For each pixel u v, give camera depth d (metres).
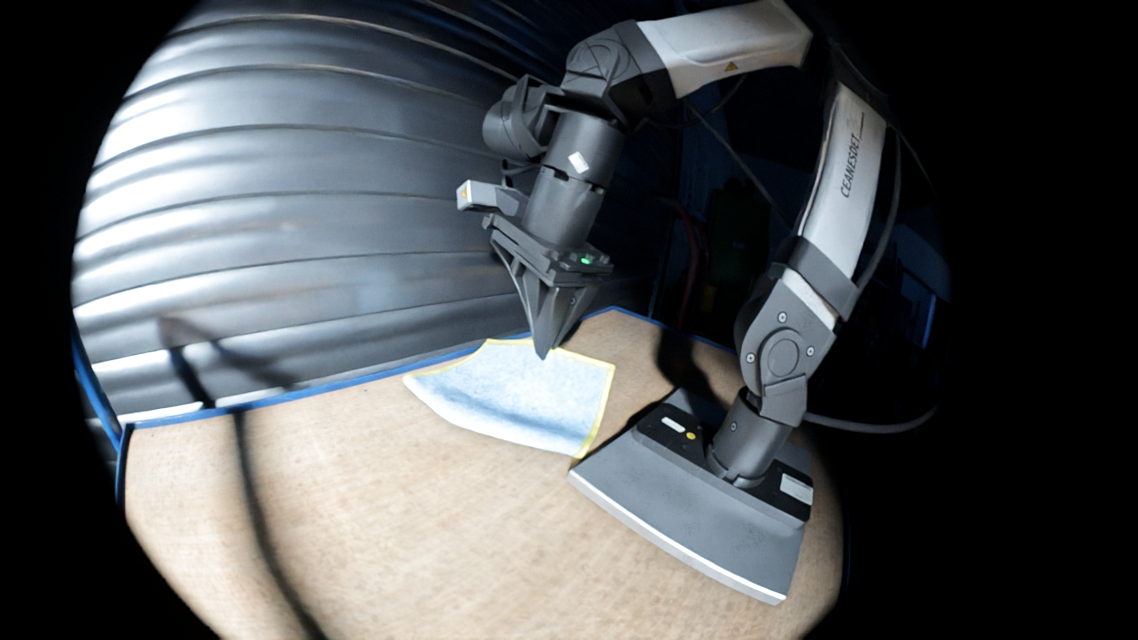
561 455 0.216
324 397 0.229
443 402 0.244
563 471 0.199
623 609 0.084
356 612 0.065
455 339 0.485
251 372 0.247
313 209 0.264
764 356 0.128
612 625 0.074
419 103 0.305
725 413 0.258
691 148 1.496
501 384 0.294
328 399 0.228
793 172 3.512
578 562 0.121
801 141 2.411
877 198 1.684
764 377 0.129
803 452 0.168
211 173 0.153
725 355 0.464
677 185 1.098
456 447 0.211
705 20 0.100
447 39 0.282
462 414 0.232
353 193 0.298
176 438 0.095
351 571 0.090
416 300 0.409
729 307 2.258
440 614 0.080
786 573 0.054
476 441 0.221
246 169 0.186
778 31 0.061
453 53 0.305
